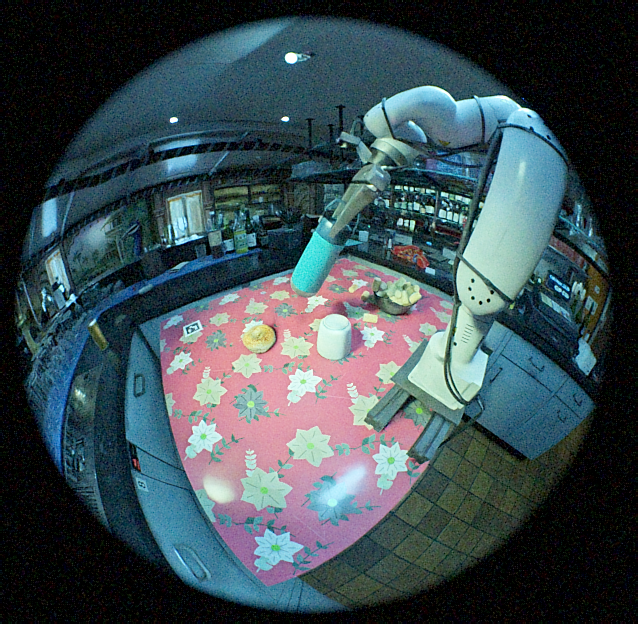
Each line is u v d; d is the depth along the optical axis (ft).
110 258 7.997
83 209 3.245
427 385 1.004
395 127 0.564
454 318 0.796
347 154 8.955
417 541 1.072
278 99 2.618
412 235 7.893
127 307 2.115
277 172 13.508
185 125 2.545
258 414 1.070
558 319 1.022
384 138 0.671
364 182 0.837
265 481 0.703
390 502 0.564
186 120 2.362
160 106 1.113
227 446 0.854
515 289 0.339
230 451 0.830
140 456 0.793
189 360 1.415
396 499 0.572
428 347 1.038
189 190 10.387
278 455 0.847
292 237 3.877
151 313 2.091
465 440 2.741
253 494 0.625
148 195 8.125
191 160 6.176
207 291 2.619
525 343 1.650
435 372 0.933
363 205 0.877
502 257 0.336
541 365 1.346
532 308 1.496
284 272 3.537
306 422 1.038
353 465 0.791
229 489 0.624
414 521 1.520
